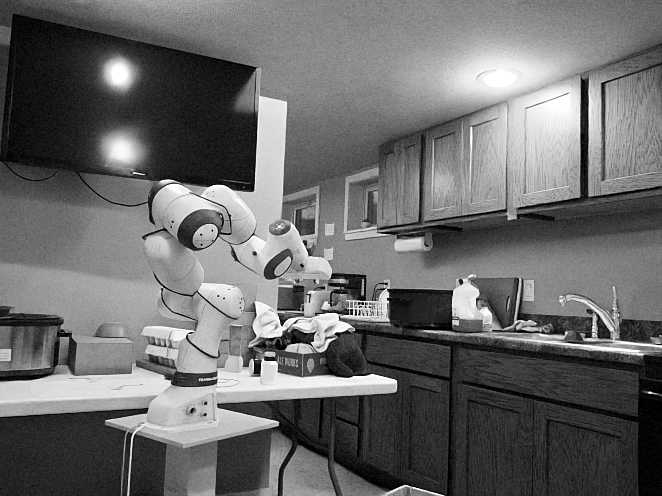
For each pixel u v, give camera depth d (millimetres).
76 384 1853
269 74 2716
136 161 2239
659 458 1735
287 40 2346
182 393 1490
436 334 2719
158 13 2160
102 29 2312
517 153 2777
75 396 1653
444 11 2061
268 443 2830
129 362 2128
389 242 4191
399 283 4049
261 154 2889
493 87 2768
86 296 2428
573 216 2842
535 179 2676
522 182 2735
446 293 2840
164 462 2563
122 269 2510
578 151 2462
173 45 2437
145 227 2571
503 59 2446
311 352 2310
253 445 2788
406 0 1995
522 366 2283
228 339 2430
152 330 2292
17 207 2310
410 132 3566
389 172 3718
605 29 2147
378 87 2828
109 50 2219
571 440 2075
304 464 3515
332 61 2537
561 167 2547
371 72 2643
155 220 1369
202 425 1481
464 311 2702
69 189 2415
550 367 2168
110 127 2204
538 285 3003
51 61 2126
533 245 3051
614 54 2355
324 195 5105
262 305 2534
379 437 3091
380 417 3097
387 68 2590
